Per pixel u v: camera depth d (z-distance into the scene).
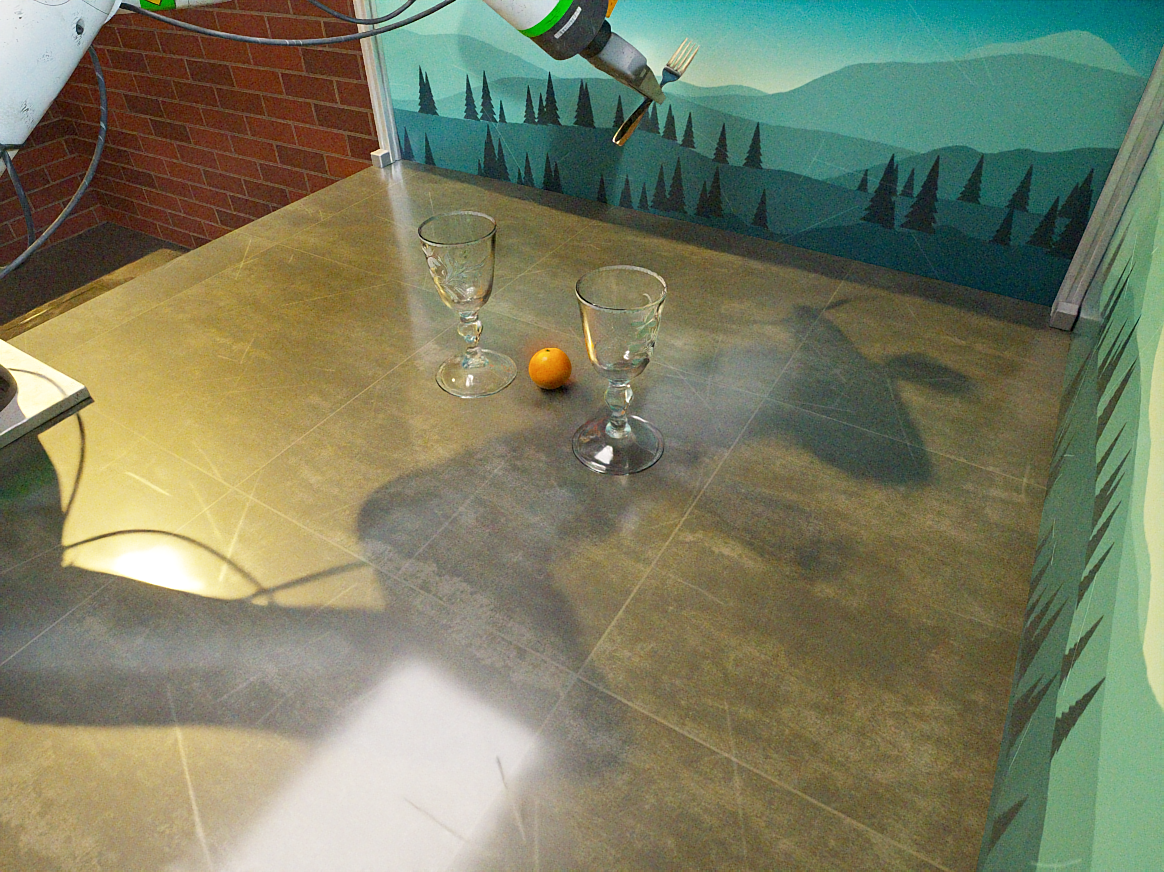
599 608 0.653
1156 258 0.624
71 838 0.507
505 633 0.635
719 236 1.219
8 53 0.554
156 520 0.748
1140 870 0.269
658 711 0.576
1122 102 0.852
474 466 0.800
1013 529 0.711
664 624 0.639
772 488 0.763
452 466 0.801
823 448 0.809
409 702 0.587
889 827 0.503
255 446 0.835
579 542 0.713
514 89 1.298
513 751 0.554
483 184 1.418
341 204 1.363
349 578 0.685
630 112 1.205
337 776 0.541
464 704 0.585
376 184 1.434
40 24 0.555
